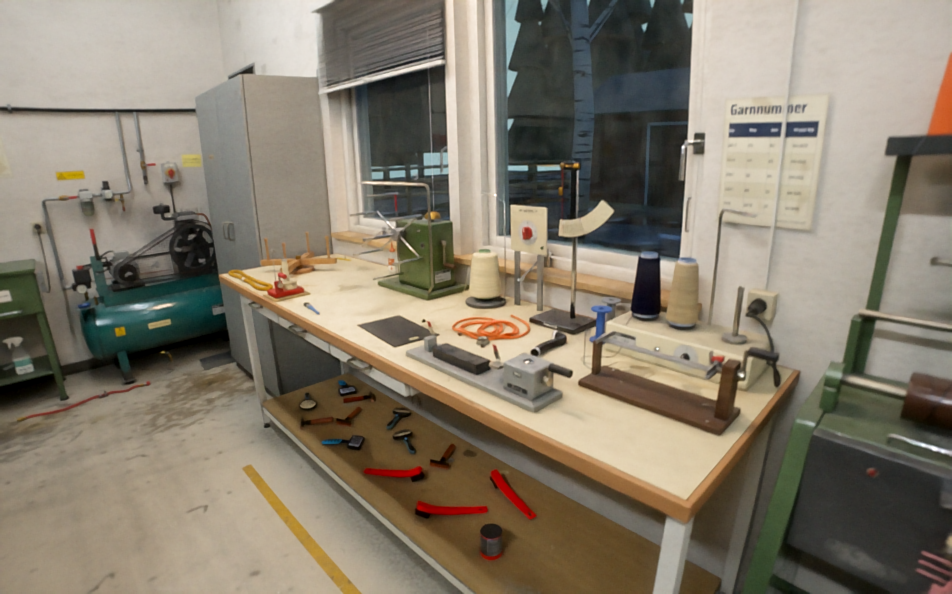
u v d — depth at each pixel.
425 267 1.934
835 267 1.099
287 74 2.952
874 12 0.947
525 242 1.728
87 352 3.493
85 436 2.610
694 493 0.780
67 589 1.628
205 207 3.904
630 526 1.727
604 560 1.537
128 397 3.075
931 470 0.712
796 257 1.160
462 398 1.142
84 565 1.729
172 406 2.960
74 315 3.394
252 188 2.548
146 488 2.176
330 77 2.630
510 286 1.930
